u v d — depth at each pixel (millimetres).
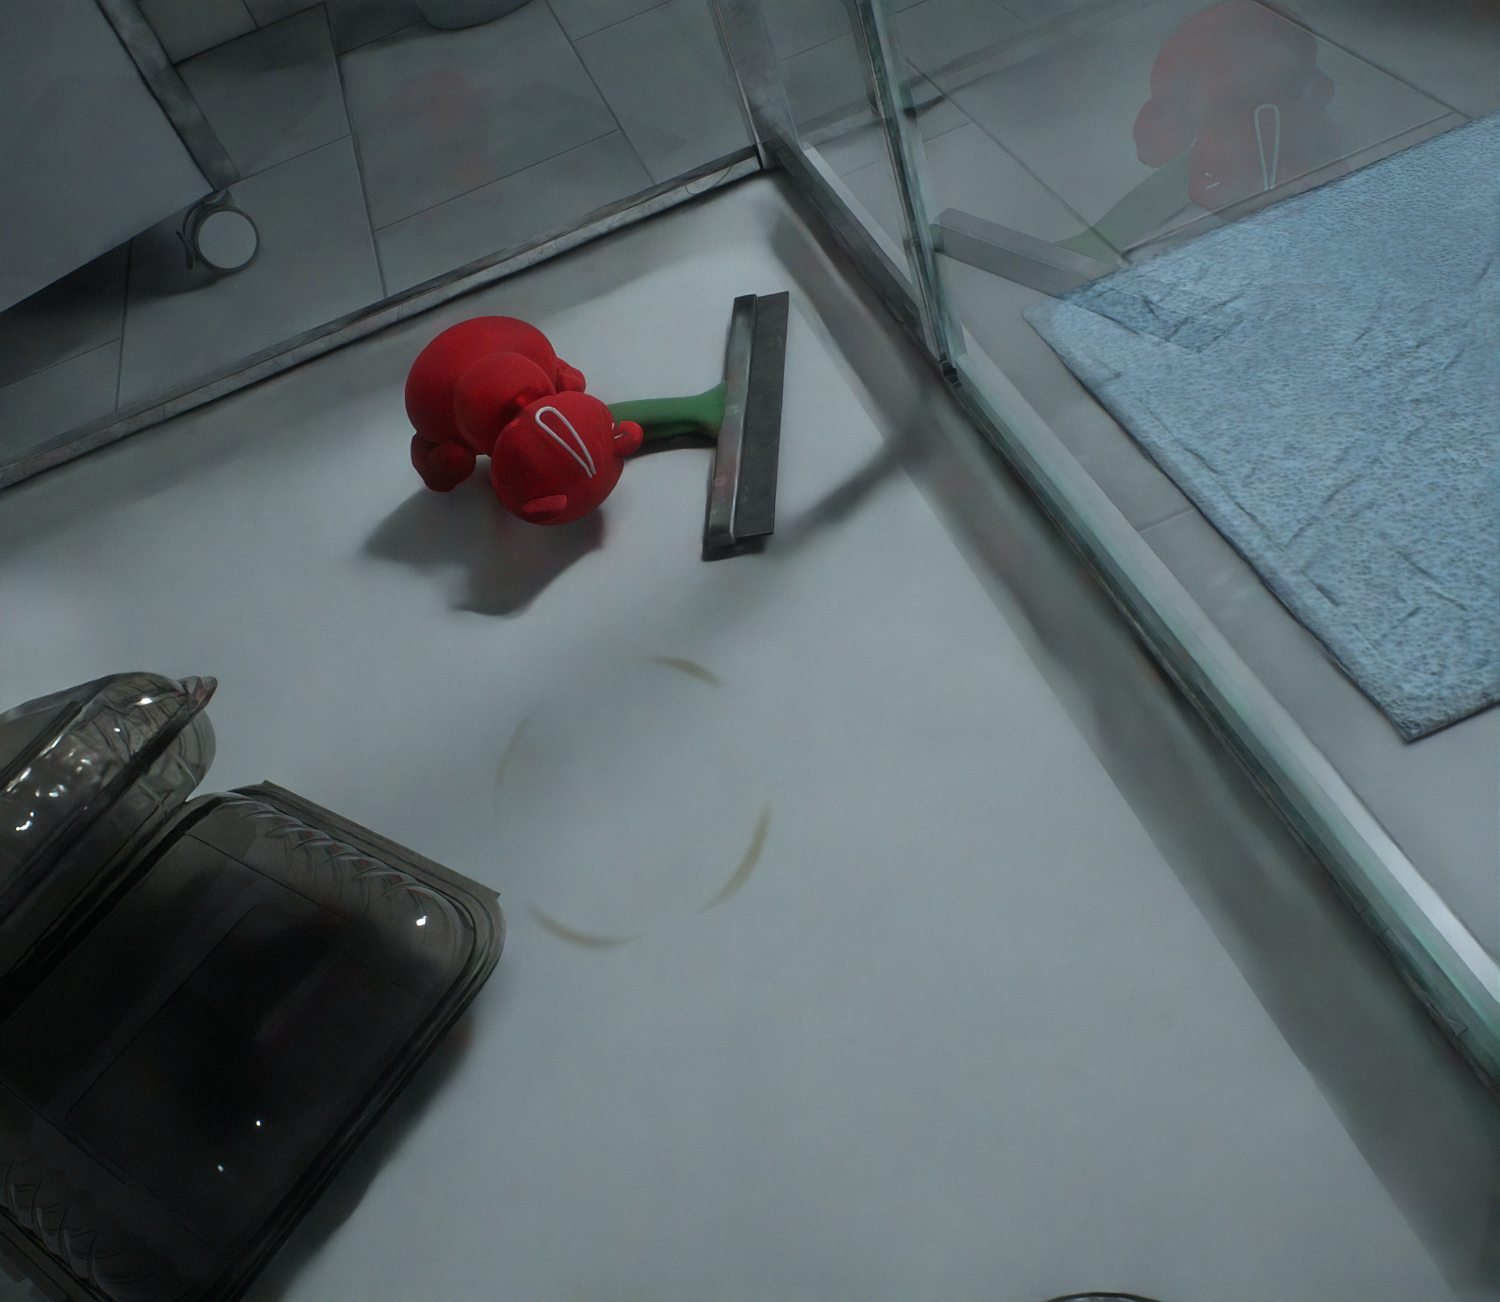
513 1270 544
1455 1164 460
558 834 689
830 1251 515
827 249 938
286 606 879
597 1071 593
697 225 1025
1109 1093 526
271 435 1022
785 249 988
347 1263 565
